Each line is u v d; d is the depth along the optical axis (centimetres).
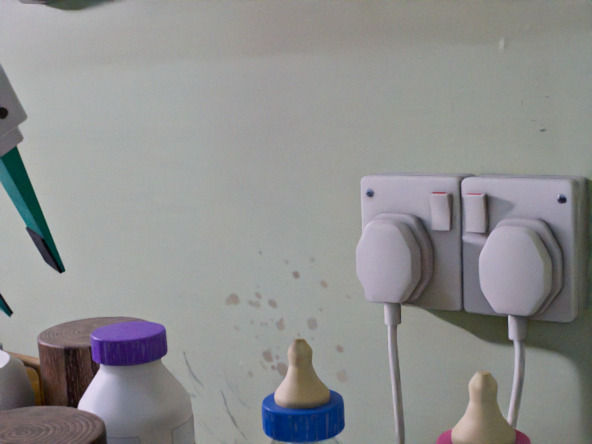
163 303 77.1
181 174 73.8
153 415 54.4
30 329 88.0
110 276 80.3
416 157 61.6
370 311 65.5
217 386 75.0
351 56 63.3
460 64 58.8
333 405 50.4
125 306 79.8
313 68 65.2
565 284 53.9
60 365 60.9
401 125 61.9
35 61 81.9
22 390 62.1
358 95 63.4
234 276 72.2
